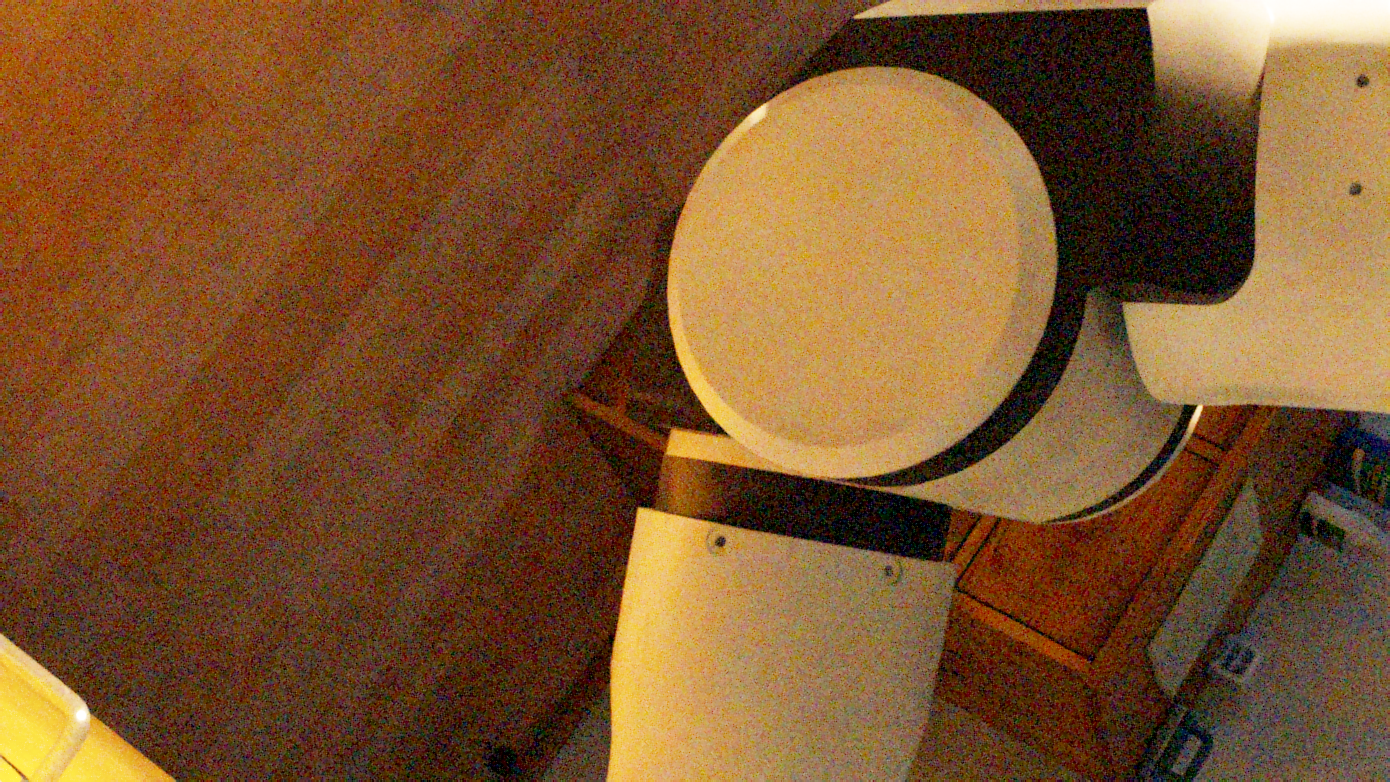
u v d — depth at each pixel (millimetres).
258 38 1536
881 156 309
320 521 1955
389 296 1864
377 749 2267
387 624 2154
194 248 1604
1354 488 2328
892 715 371
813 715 360
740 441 328
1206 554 1975
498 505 2225
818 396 316
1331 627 2356
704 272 326
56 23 1352
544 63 1875
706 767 365
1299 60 298
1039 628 1952
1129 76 295
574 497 2360
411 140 1770
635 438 2174
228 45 1512
